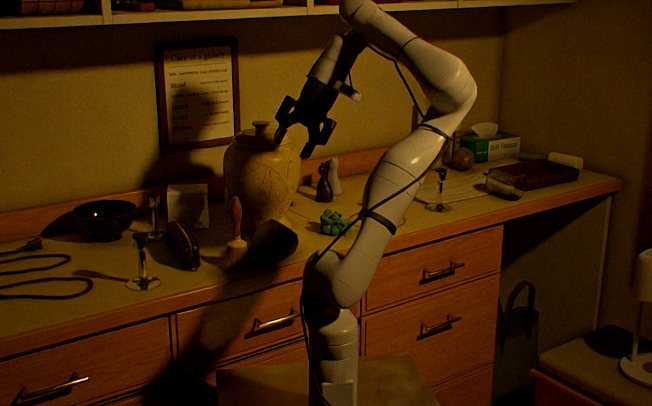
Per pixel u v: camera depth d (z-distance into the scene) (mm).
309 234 1927
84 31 1878
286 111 1720
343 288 1350
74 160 1943
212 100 2118
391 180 1388
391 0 2024
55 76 1865
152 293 1586
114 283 1634
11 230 1865
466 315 2157
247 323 1719
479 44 2672
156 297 1569
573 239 2590
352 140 2450
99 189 2000
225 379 1619
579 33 2470
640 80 2326
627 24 2328
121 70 1956
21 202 1892
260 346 1762
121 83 1964
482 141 2596
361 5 1611
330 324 1406
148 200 1868
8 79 1804
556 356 2243
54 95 1874
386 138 2531
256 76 2189
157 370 1613
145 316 1546
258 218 1924
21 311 1504
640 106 2341
